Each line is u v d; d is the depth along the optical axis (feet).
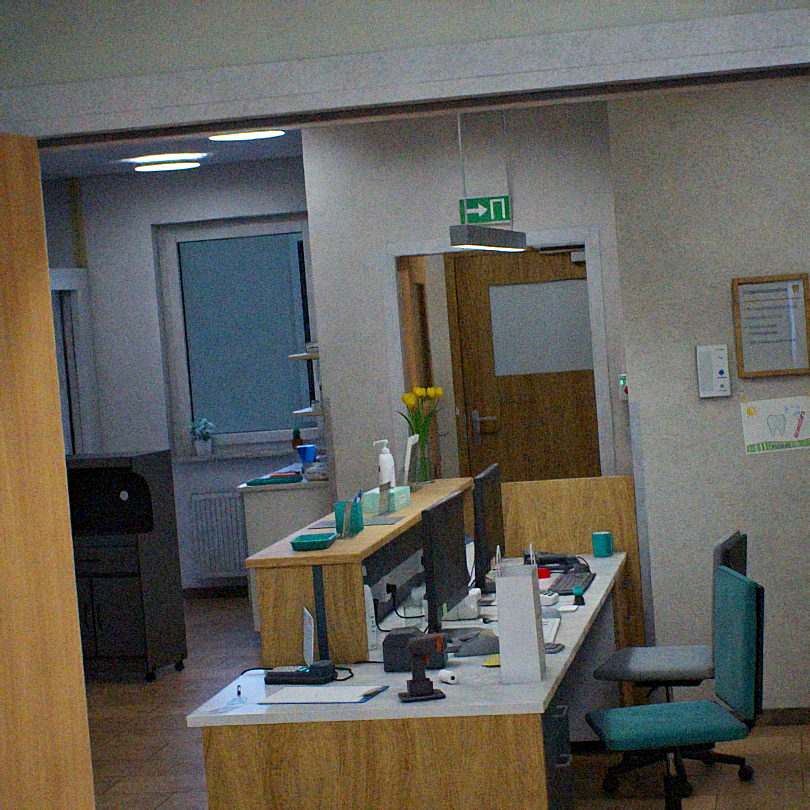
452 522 22.038
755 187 27.122
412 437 26.636
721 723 20.899
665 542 27.637
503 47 8.248
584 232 35.070
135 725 30.893
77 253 44.269
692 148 27.236
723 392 27.297
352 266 35.851
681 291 27.383
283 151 41.595
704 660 24.374
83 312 43.737
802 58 8.041
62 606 8.516
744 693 20.848
